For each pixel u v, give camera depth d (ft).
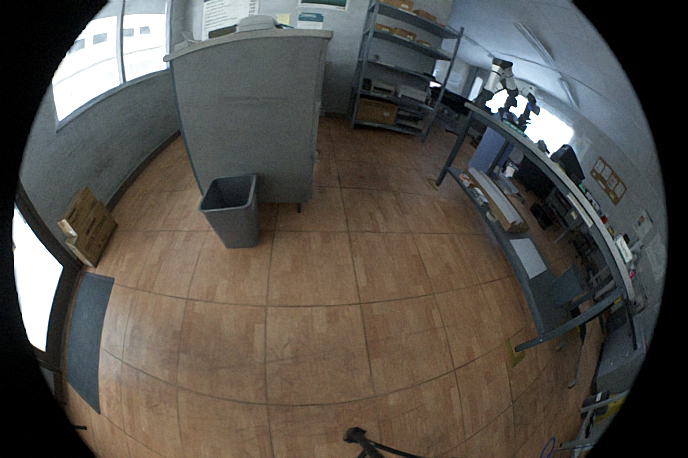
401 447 1.250
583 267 4.745
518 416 1.189
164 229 2.670
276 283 2.533
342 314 2.406
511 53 5.010
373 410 1.615
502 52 5.799
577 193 1.119
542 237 4.968
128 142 2.706
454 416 1.492
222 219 2.155
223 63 1.286
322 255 2.957
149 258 2.228
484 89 2.301
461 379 1.872
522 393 1.494
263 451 1.056
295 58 1.466
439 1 2.720
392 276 2.900
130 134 2.682
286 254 2.861
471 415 1.455
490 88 2.147
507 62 1.533
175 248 2.497
